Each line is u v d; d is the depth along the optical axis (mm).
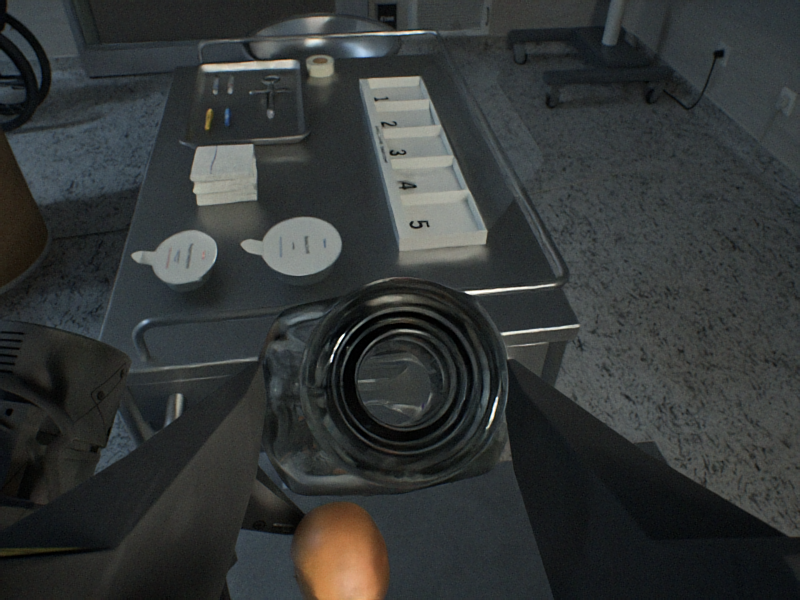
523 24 3401
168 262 663
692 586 64
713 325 1916
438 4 3228
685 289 2038
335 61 1114
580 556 91
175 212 767
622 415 1661
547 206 2377
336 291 664
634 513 76
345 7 3131
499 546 461
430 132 906
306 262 662
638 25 3434
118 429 1607
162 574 81
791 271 2113
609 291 2025
